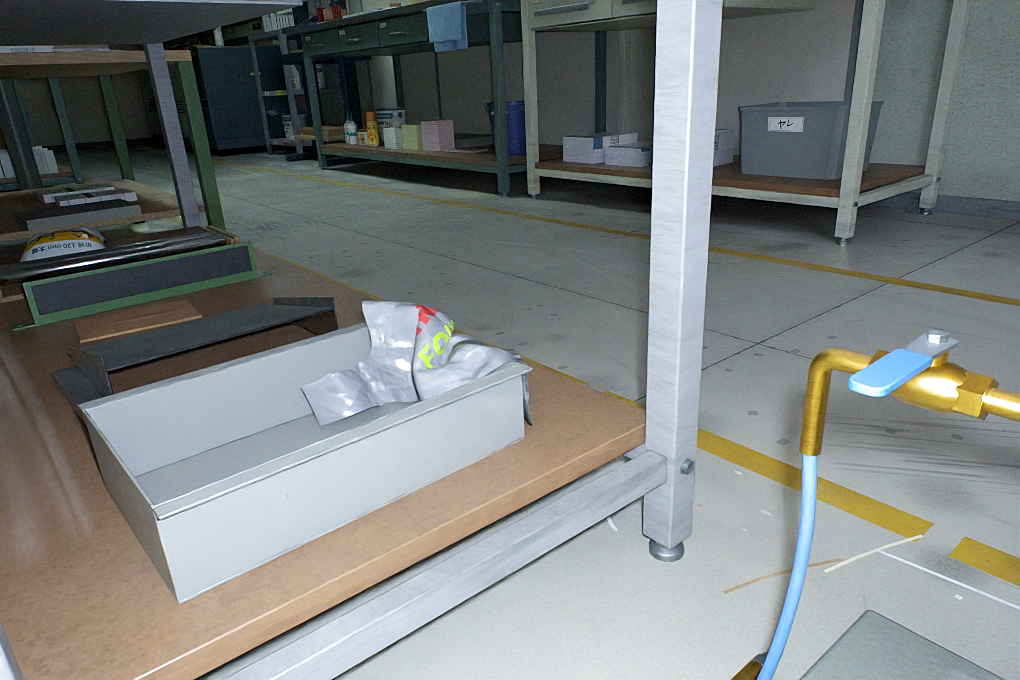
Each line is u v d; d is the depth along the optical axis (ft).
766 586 2.367
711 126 1.992
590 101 11.521
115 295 3.974
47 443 2.473
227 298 4.101
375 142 13.641
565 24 9.156
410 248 7.456
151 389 2.184
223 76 18.575
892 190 7.063
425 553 1.892
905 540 2.546
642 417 2.444
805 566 1.379
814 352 4.257
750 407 3.613
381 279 6.327
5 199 8.045
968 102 7.409
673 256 2.092
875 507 2.753
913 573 2.393
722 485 2.952
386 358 2.550
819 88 8.578
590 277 6.061
